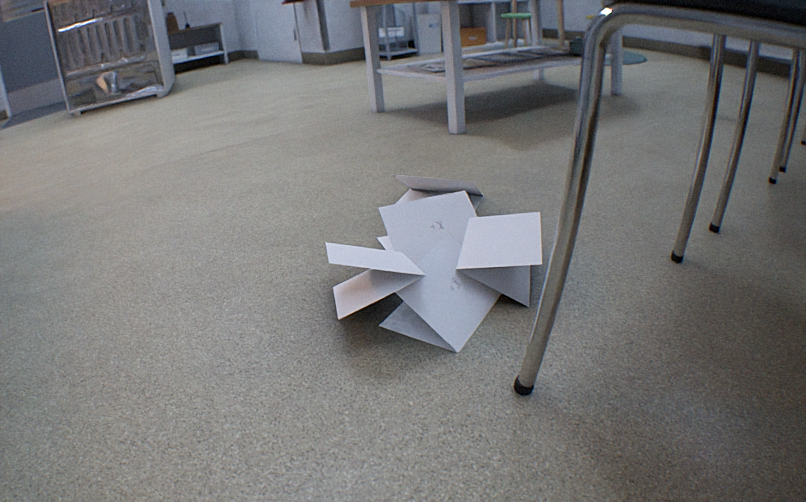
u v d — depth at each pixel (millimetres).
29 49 4267
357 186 1203
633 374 501
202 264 945
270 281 853
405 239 854
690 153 1112
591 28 333
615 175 1047
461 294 684
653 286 644
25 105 4439
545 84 2106
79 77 3169
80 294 899
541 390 521
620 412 457
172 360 685
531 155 1244
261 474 484
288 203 1165
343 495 446
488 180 1124
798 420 338
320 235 987
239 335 722
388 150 1434
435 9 3566
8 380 671
